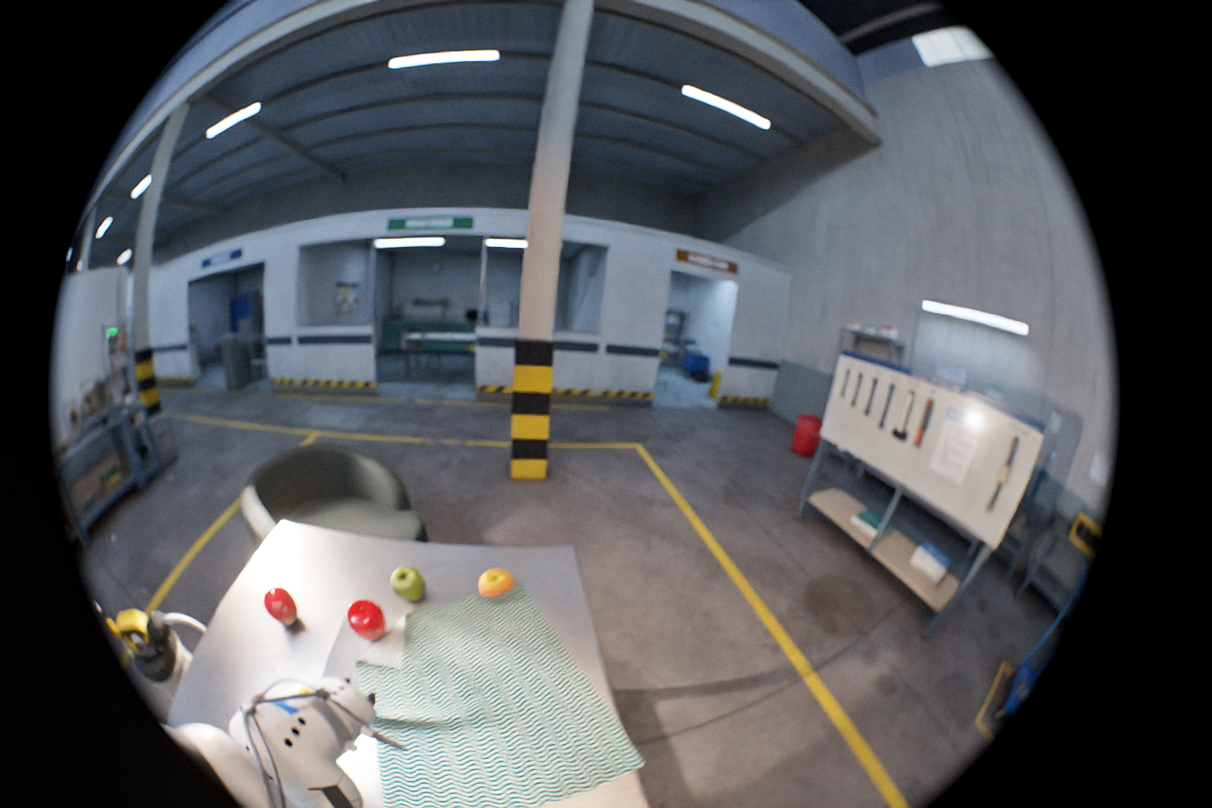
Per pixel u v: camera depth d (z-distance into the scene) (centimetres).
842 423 187.4
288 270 330.8
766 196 522.3
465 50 256.5
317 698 12.0
